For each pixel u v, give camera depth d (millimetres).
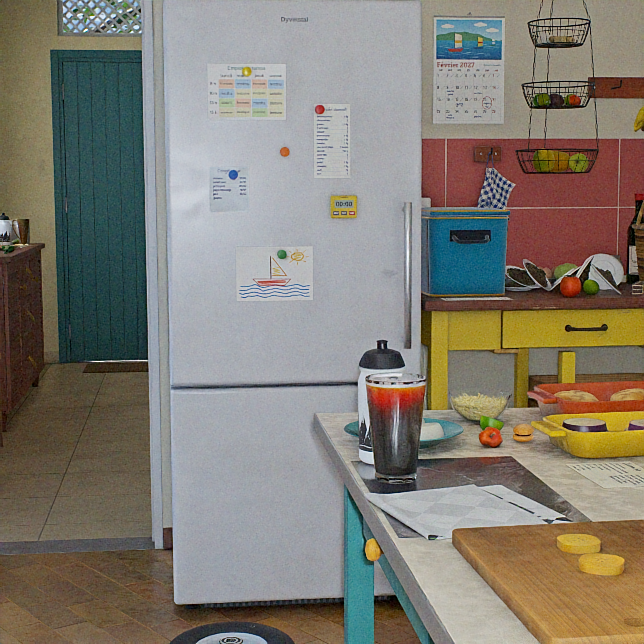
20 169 8225
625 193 4093
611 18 4028
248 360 3305
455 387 4105
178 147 3220
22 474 5114
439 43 3961
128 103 8261
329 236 3293
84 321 8388
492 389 4121
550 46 3868
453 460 1865
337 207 3272
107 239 8345
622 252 4114
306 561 3386
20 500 4683
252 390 3317
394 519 1534
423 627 1445
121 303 8404
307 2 3218
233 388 3317
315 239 3290
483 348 3523
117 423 6218
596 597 1188
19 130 8196
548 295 3608
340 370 3338
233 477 3336
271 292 3291
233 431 3321
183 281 3260
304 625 3326
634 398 2162
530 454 1908
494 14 3981
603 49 4036
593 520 1528
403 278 3330
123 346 8439
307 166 3265
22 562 3902
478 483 1719
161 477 4018
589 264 3675
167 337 3971
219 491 3335
